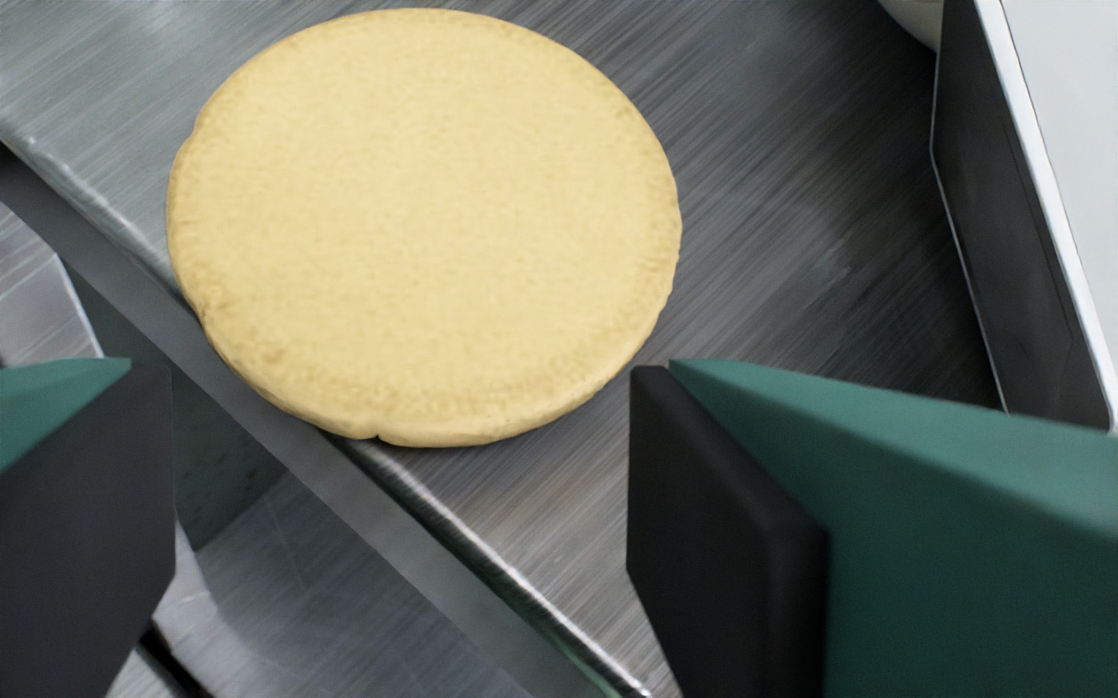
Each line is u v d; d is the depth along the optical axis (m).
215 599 0.904
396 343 0.216
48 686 0.051
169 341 0.268
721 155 0.260
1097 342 0.172
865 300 0.247
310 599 0.907
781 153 0.261
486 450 0.232
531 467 0.231
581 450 0.232
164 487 0.073
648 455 0.070
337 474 0.245
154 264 0.245
